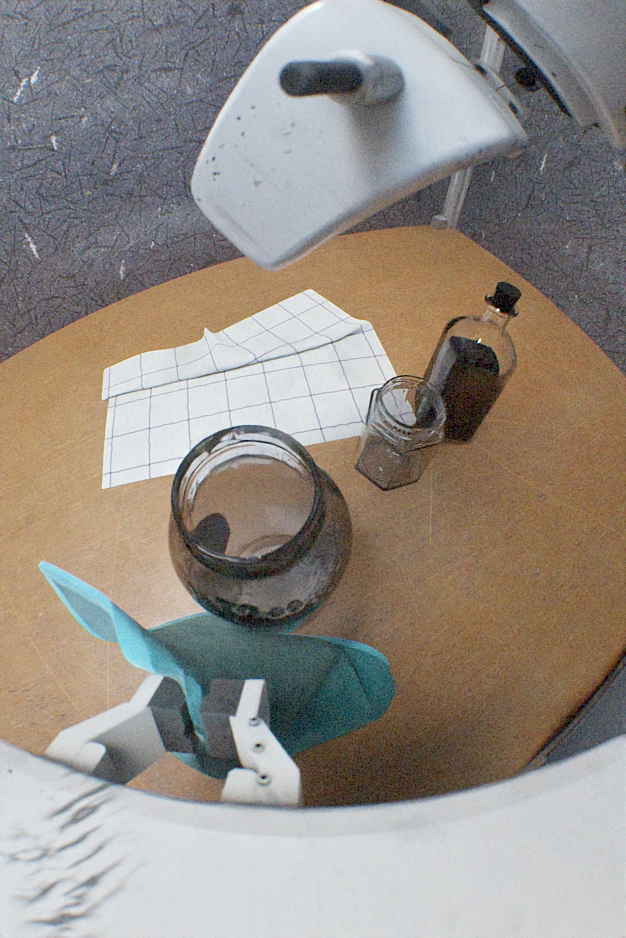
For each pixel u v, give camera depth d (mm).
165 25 151
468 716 258
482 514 348
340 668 246
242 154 57
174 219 423
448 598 309
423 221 643
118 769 59
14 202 257
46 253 348
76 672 257
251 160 58
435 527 340
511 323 502
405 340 459
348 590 310
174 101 261
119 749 60
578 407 429
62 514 326
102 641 274
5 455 355
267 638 176
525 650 285
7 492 332
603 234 378
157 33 158
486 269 581
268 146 54
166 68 212
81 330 458
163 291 498
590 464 385
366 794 226
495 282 560
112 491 342
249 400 398
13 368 424
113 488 343
